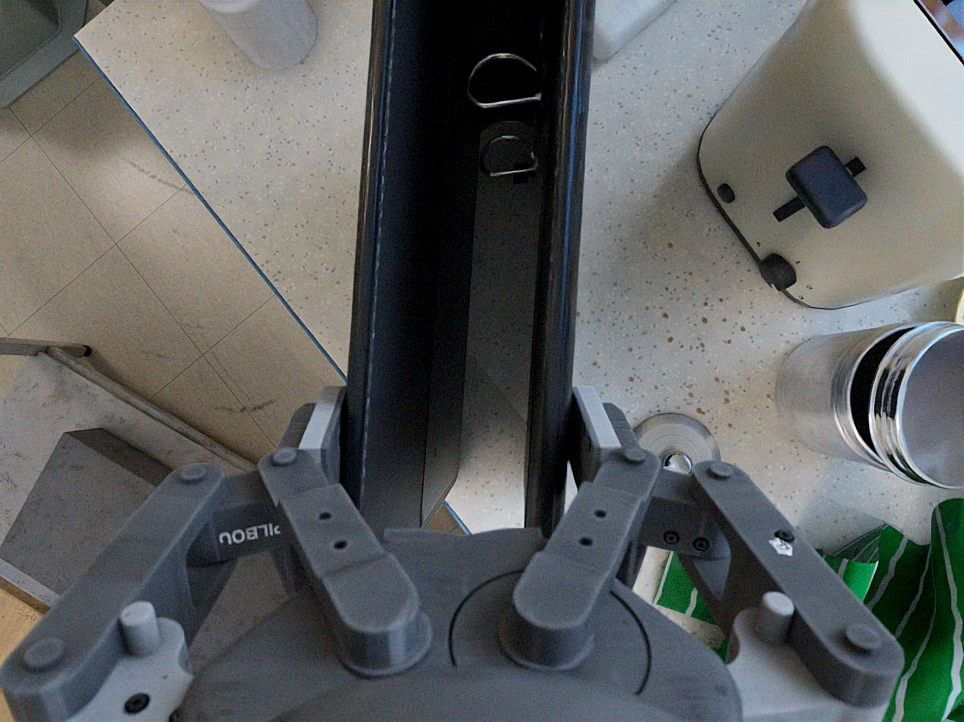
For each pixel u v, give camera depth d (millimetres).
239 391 1355
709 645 447
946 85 262
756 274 451
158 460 1208
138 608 105
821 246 360
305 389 1347
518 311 460
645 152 457
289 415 1348
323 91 471
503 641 101
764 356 449
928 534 440
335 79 471
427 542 124
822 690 103
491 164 463
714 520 136
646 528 149
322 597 105
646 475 144
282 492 135
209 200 474
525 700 63
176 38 479
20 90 1391
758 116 342
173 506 130
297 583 129
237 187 473
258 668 97
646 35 459
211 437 1356
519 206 461
